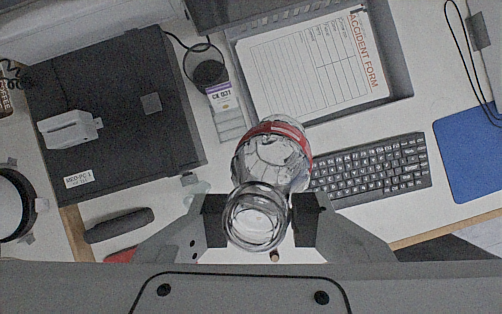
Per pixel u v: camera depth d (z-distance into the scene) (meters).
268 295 0.052
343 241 0.083
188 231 0.088
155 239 0.080
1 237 0.530
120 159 0.476
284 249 0.577
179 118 0.472
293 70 0.543
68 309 0.051
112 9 0.446
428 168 0.553
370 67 0.541
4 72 0.518
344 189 0.552
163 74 0.470
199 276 0.058
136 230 0.580
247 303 0.051
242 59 0.543
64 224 0.530
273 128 0.143
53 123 0.429
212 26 0.368
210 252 0.579
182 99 0.488
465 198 0.565
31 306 0.051
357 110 0.561
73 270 0.061
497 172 0.562
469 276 0.054
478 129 0.559
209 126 0.570
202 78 0.563
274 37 0.541
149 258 0.073
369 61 0.540
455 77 0.560
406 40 0.558
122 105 0.472
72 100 0.473
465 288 0.051
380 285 0.053
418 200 0.570
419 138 0.541
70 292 0.054
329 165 0.546
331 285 0.054
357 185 0.554
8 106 0.540
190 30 0.563
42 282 0.057
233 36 0.551
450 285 0.052
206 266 0.061
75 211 0.564
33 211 0.565
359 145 0.567
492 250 1.314
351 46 0.540
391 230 0.573
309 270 0.059
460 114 0.559
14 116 0.525
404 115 0.564
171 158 0.472
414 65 0.560
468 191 0.564
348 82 0.542
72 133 0.435
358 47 0.540
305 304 0.050
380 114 0.565
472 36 0.552
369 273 0.057
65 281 0.057
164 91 0.471
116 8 0.447
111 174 0.477
